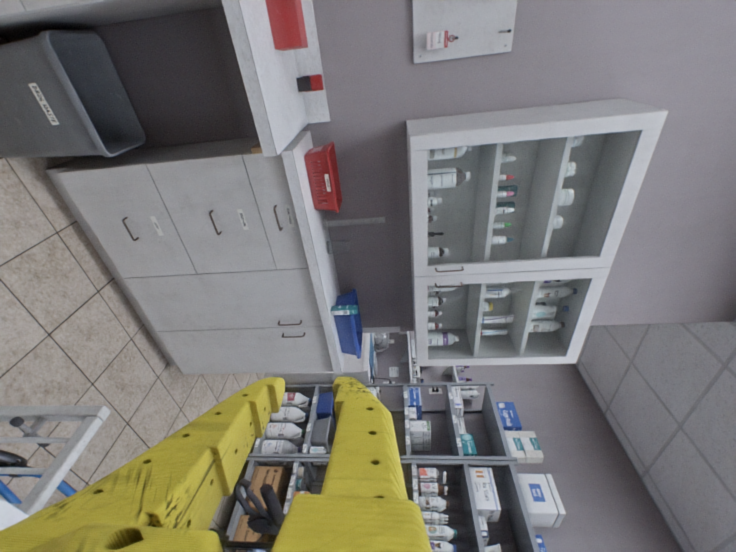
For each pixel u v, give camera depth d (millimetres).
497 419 2930
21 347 1329
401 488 73
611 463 2974
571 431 3239
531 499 2474
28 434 610
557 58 1307
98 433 1637
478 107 1422
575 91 1366
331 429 3274
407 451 2788
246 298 1699
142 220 1480
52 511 67
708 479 2205
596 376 3429
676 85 1331
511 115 1322
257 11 977
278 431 3100
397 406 3660
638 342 2787
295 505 57
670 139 1443
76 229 1584
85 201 1445
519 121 1230
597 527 2617
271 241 1497
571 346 1777
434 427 3420
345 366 3467
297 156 1300
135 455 1850
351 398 103
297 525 52
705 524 2246
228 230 1479
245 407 102
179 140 1585
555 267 1509
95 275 1669
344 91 1421
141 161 1377
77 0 899
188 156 1357
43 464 1384
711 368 2134
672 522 2533
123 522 64
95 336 1650
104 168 1354
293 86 1298
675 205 1604
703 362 2188
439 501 2488
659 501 2653
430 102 1423
